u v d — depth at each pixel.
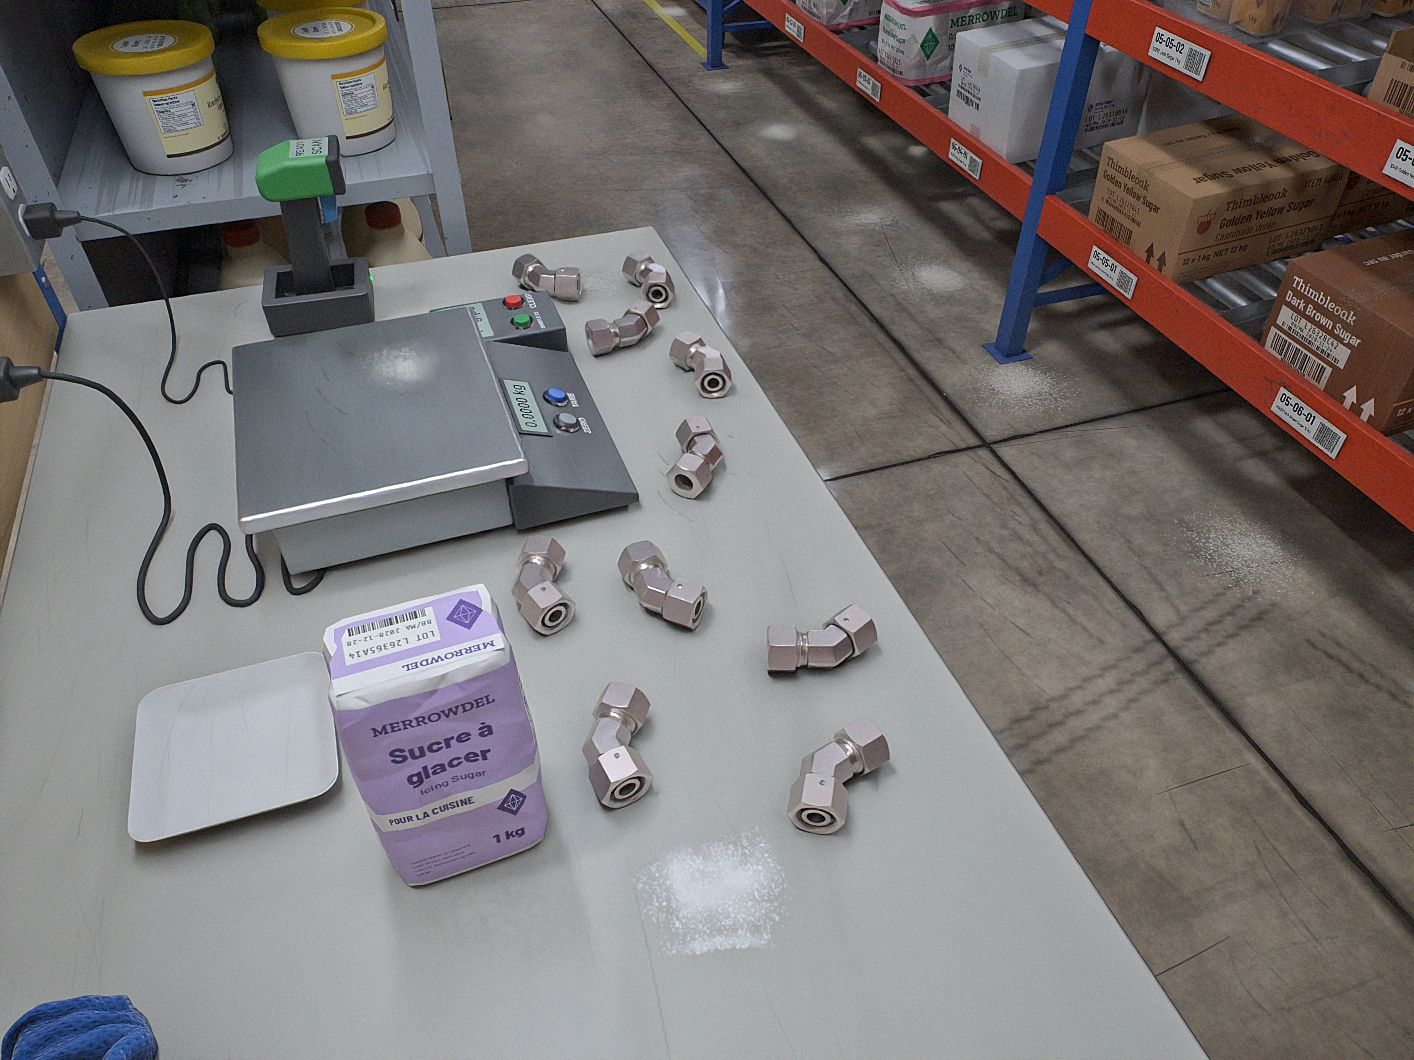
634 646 0.848
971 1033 0.621
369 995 0.635
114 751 0.767
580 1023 0.623
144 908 0.675
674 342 1.138
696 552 0.933
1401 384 1.661
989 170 2.592
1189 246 2.066
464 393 0.945
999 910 0.680
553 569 0.885
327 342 1.008
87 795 0.738
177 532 0.946
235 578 0.903
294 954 0.653
